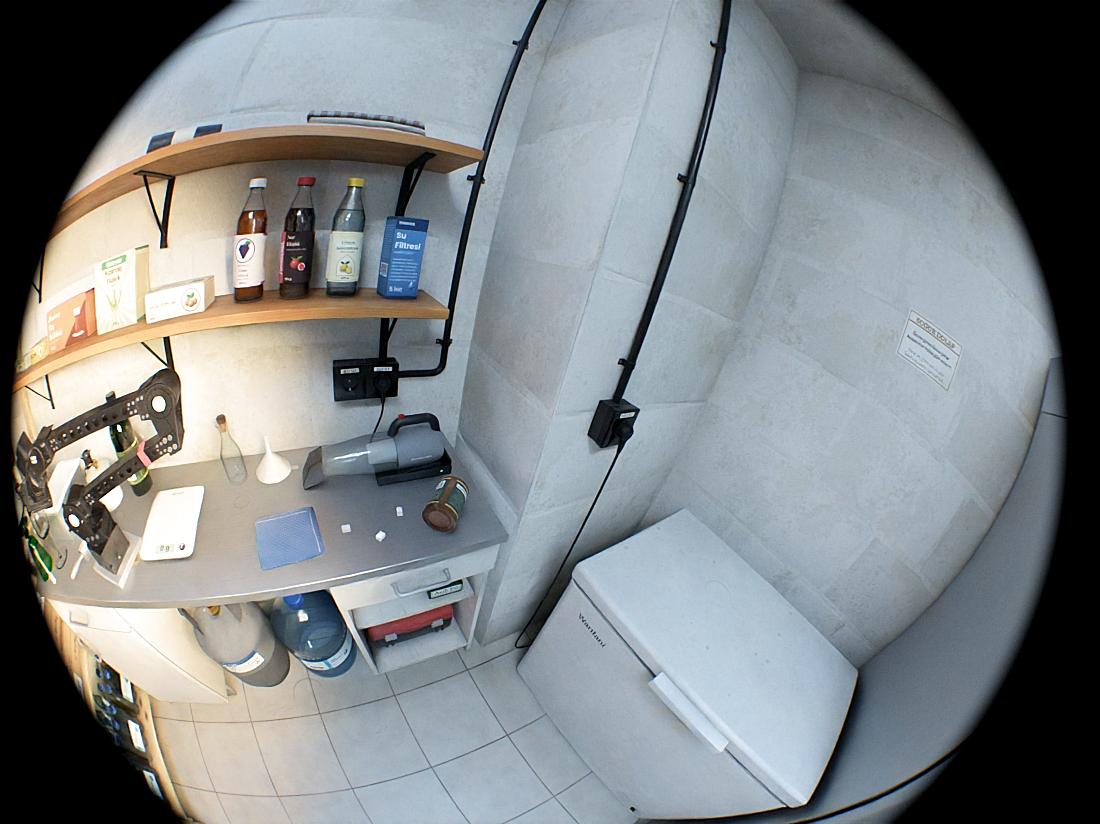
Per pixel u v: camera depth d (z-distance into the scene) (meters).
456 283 0.758
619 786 0.652
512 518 0.813
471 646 1.210
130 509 0.330
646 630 0.605
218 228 0.361
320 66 0.255
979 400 0.266
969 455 0.306
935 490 0.409
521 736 0.901
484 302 0.816
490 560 0.791
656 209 0.481
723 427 1.004
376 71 0.337
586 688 0.758
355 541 0.588
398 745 0.742
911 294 0.416
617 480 0.961
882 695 0.293
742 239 0.666
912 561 0.452
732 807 0.313
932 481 0.420
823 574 0.710
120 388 0.316
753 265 0.762
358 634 0.701
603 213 0.461
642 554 0.807
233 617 0.592
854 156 0.395
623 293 0.558
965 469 0.318
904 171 0.267
